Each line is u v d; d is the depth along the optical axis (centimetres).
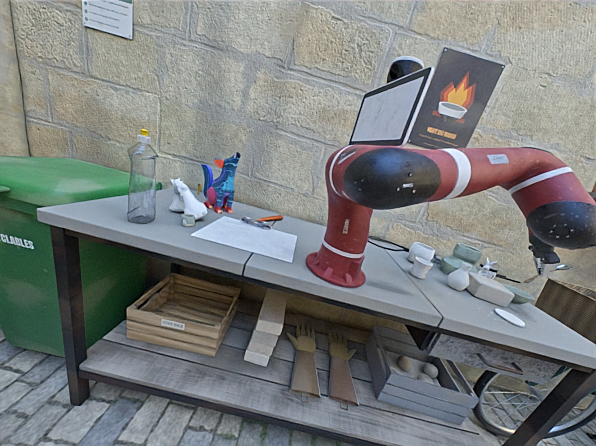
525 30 89.3
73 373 77.0
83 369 77.5
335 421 82.0
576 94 95.1
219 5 92.5
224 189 89.6
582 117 97.8
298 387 87.9
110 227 56.7
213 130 108.3
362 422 84.3
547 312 103.1
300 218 120.0
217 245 63.2
